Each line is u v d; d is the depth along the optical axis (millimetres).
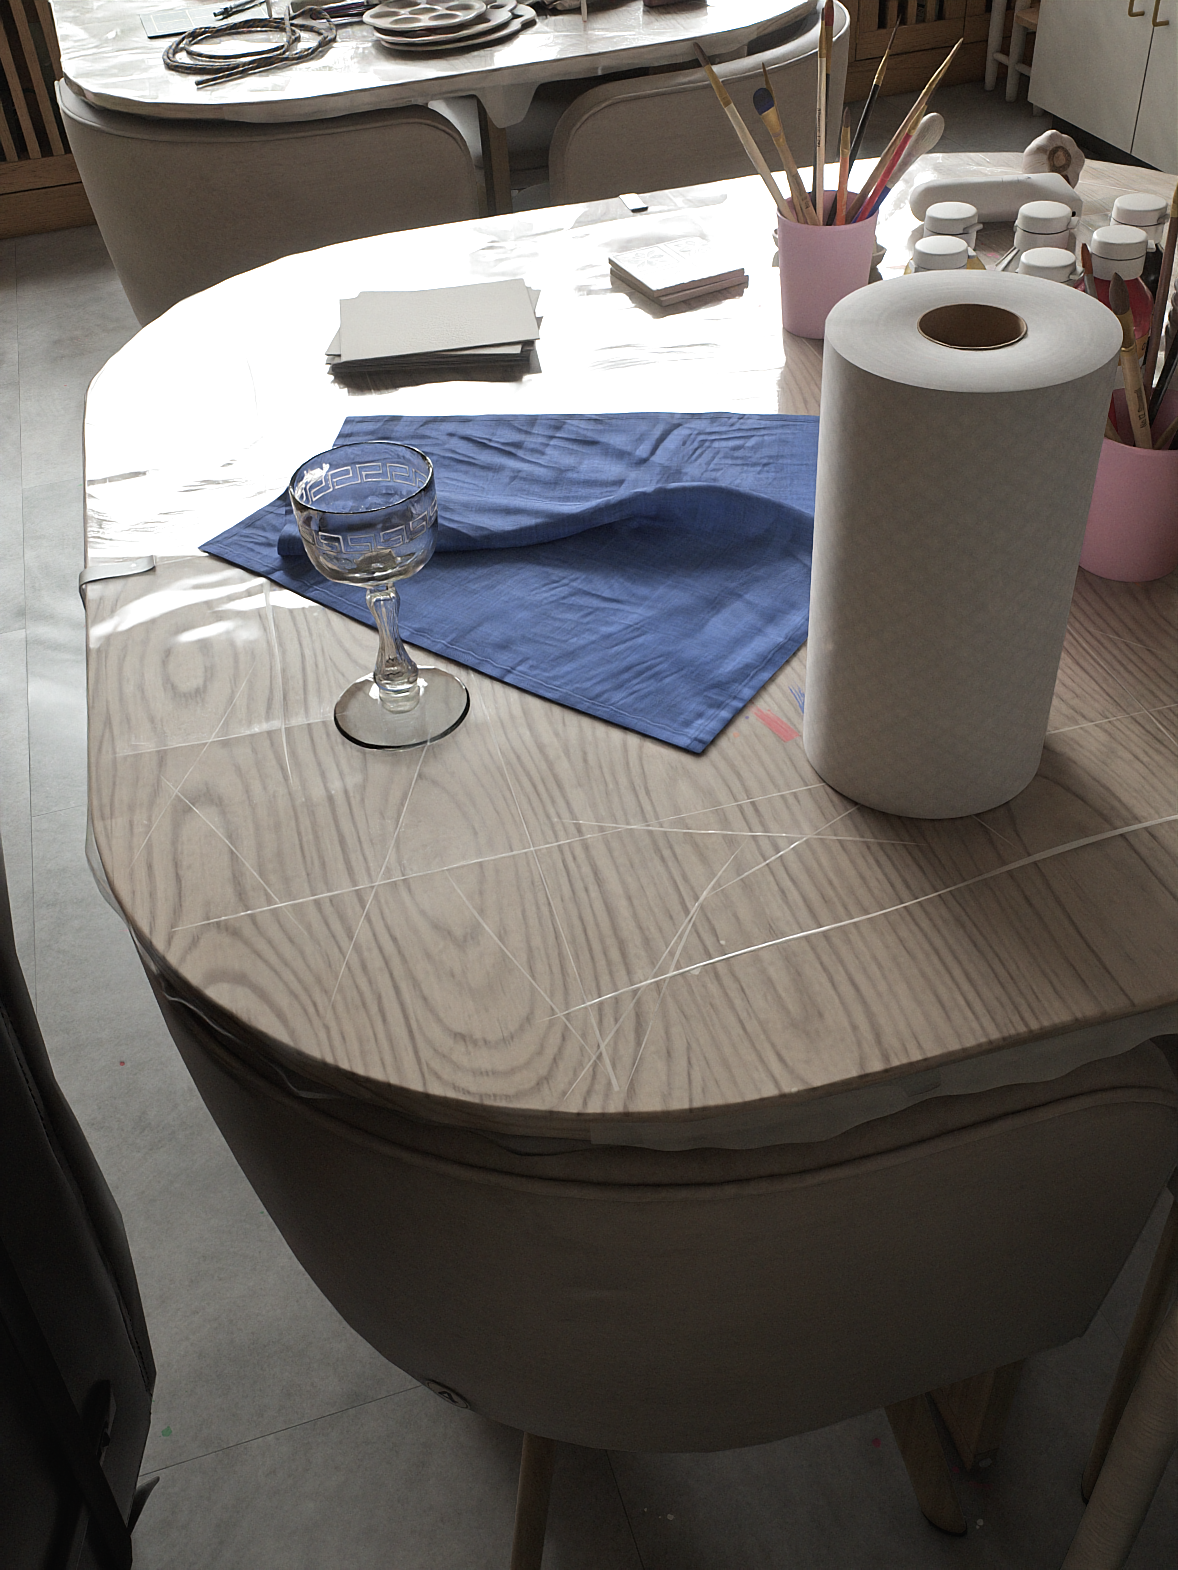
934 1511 1166
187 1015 706
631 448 1030
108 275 3342
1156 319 807
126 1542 814
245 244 1838
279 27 1967
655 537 939
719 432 1040
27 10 3668
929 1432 1103
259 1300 1373
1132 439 881
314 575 928
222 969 678
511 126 2486
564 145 1815
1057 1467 1215
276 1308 1365
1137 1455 731
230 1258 1408
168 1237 1429
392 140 1785
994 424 584
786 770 761
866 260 1115
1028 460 597
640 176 1859
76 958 1721
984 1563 1162
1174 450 805
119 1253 824
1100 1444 1165
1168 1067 696
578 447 1035
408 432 1068
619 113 1800
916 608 648
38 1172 673
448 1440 1262
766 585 890
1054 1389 1264
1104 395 602
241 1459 1260
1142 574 866
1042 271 831
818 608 701
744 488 979
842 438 628
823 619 698
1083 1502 1192
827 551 673
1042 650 675
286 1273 1392
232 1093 705
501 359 1150
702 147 1855
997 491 604
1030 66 4071
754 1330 704
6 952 649
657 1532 1194
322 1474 1246
